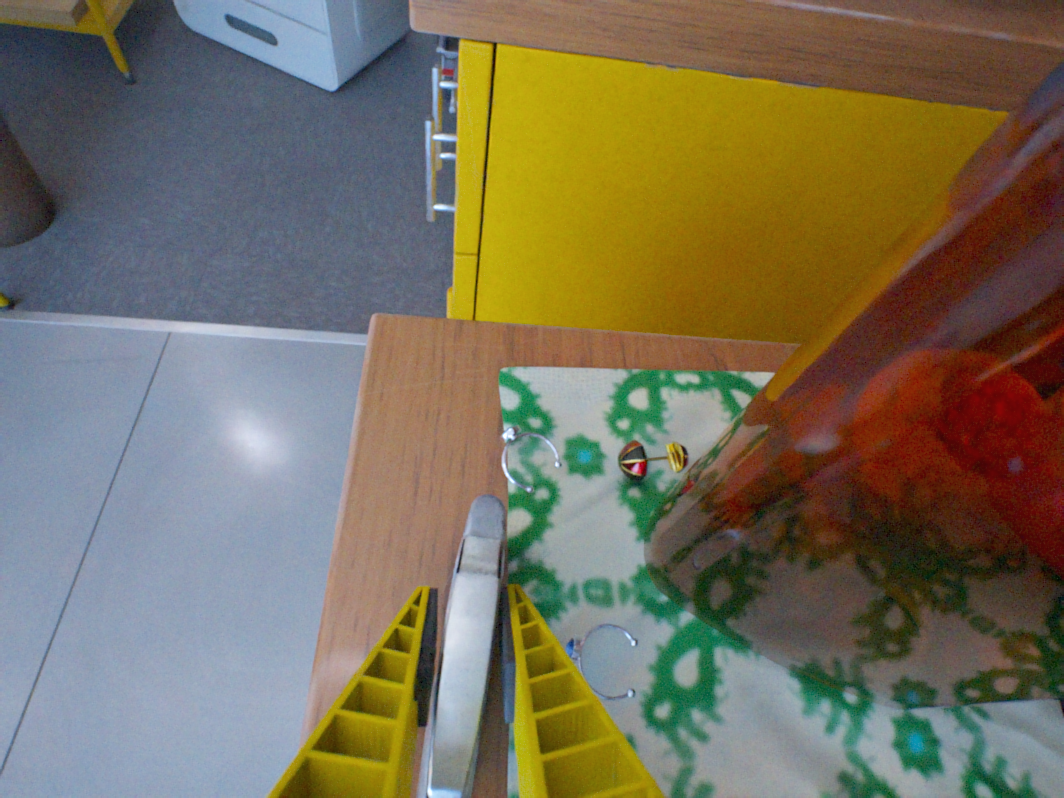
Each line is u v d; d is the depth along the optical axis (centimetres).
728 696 16.8
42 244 122.5
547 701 10.9
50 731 81.4
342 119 156.0
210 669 87.8
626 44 30.8
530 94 33.1
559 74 32.1
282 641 91.0
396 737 9.2
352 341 120.7
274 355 116.7
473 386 21.0
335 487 104.7
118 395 107.9
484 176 42.2
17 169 113.6
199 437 105.9
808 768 16.2
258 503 101.4
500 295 48.0
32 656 85.6
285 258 129.5
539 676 10.9
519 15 29.5
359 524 18.0
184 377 111.5
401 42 177.9
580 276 46.1
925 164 37.5
